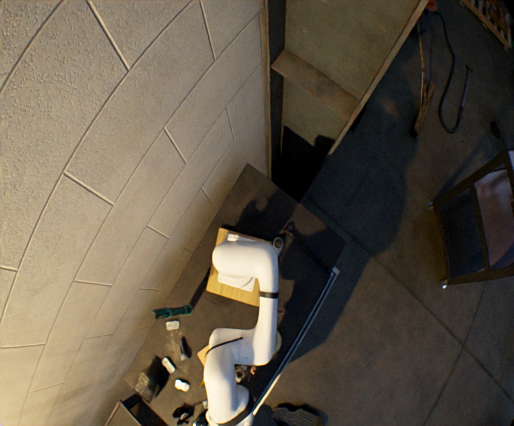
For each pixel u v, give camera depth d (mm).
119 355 1113
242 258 700
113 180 572
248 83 907
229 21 617
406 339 1784
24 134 302
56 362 644
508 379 1542
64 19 266
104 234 635
